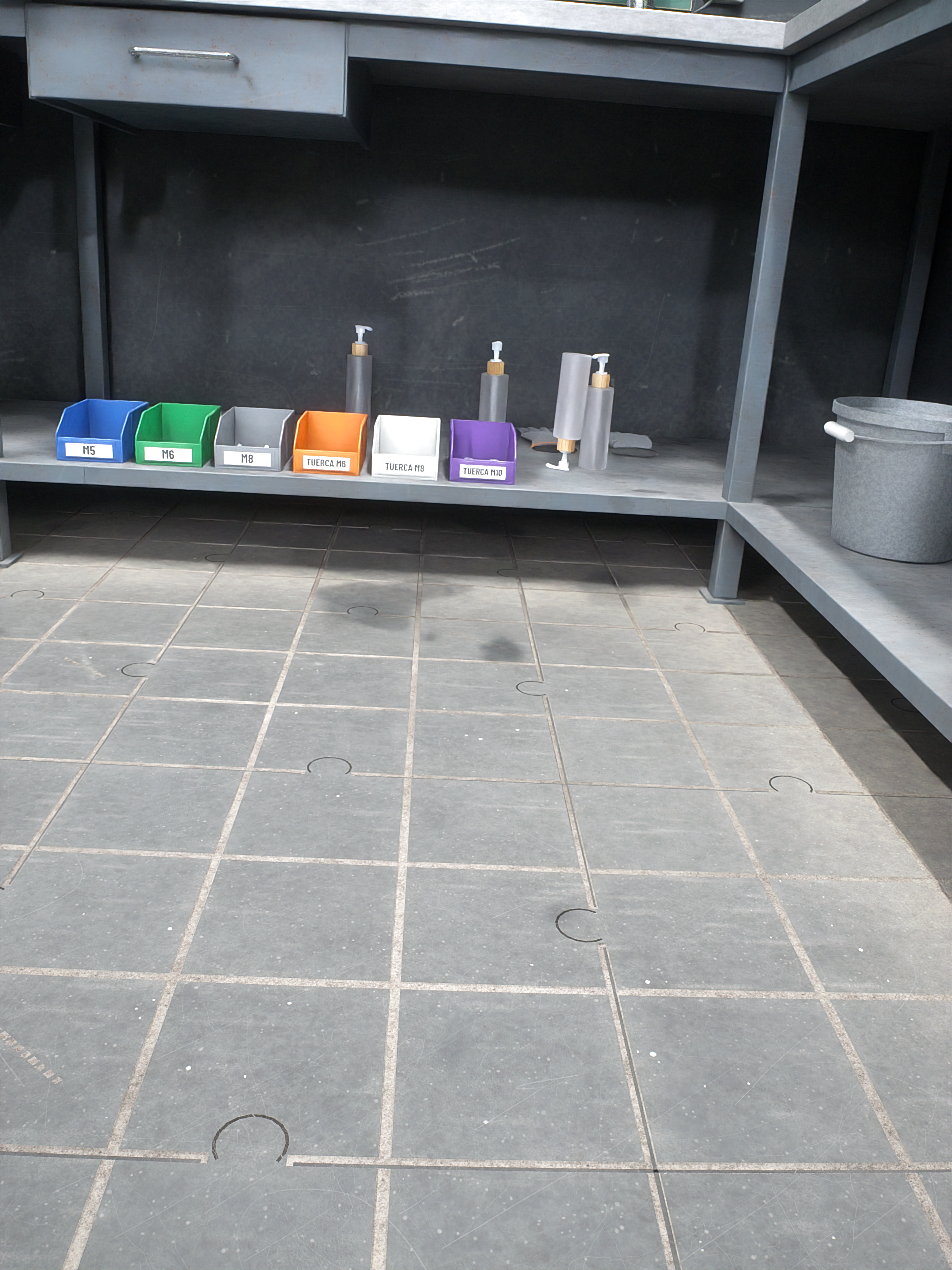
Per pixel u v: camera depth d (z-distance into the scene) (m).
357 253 2.146
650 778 1.136
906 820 1.083
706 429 2.298
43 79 1.441
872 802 1.118
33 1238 0.567
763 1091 0.711
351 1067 0.708
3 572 1.642
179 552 1.805
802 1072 0.730
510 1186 0.625
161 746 1.129
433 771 1.119
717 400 2.277
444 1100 0.686
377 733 1.195
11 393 2.214
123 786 1.043
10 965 0.779
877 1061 0.745
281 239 2.131
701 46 1.459
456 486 1.661
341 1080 0.696
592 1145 0.658
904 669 1.034
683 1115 0.687
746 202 2.140
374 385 2.239
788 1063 0.738
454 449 1.828
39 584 1.600
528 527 2.125
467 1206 0.609
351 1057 0.717
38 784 1.034
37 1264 0.552
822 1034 0.769
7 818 0.971
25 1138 0.630
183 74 1.447
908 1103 0.707
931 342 2.183
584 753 1.183
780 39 1.431
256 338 2.196
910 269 2.132
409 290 2.175
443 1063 0.718
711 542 2.112
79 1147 0.628
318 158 2.081
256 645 1.424
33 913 0.841
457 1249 0.581
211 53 1.405
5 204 2.085
